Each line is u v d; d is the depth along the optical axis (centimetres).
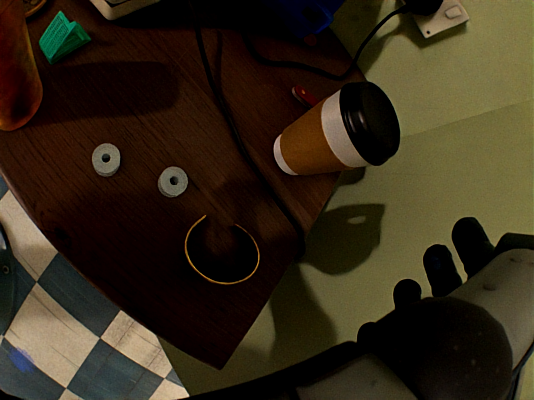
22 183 10.5
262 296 20.3
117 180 14.9
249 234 18.9
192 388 30.1
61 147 12.5
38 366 43.0
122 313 69.2
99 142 14.3
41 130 11.6
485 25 20.3
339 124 15.5
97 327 62.4
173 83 18.3
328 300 29.3
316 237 41.8
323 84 30.4
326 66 31.8
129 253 14.7
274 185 22.9
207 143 19.5
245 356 30.2
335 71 32.9
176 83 18.4
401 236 28.5
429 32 25.7
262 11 26.1
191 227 16.3
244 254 20.0
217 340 17.2
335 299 28.6
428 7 21.6
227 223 19.5
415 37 29.8
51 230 11.6
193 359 36.3
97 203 13.9
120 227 14.6
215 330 17.3
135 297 14.3
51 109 12.1
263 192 22.0
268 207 22.1
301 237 22.4
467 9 20.6
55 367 47.5
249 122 22.3
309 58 29.7
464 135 31.3
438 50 28.8
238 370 28.6
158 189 16.6
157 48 17.6
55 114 12.3
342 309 26.6
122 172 15.2
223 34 22.0
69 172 12.8
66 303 57.6
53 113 12.2
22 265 49.8
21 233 51.5
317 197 26.0
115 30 15.2
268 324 32.9
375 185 40.7
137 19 16.5
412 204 31.0
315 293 31.8
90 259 13.0
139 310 14.3
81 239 12.8
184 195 17.8
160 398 67.9
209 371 31.5
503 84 24.5
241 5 24.2
